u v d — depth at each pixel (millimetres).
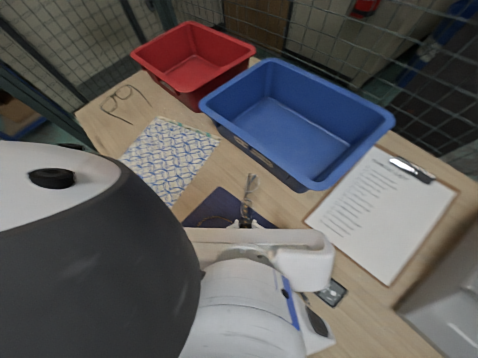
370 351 300
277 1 1505
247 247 183
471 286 234
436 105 373
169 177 496
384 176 408
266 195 441
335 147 455
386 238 361
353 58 1397
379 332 308
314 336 124
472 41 276
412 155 420
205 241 221
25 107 1795
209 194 462
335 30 1346
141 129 585
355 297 335
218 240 221
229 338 87
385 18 1078
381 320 314
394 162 411
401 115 475
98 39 1646
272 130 502
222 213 440
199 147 516
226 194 456
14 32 1251
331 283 329
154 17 1740
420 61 1289
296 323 105
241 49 504
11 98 1890
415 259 341
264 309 102
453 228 349
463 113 369
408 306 292
